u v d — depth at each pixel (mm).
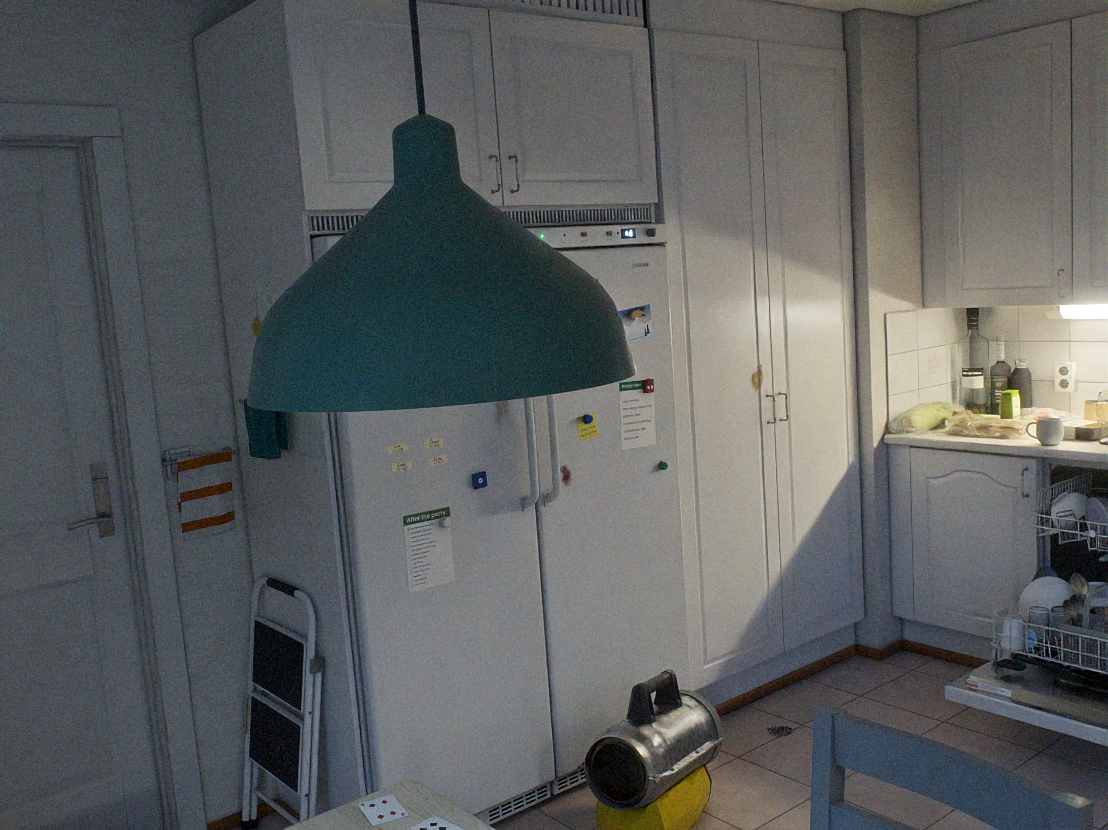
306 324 793
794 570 3989
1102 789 3144
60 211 2945
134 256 2991
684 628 3550
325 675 2968
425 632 2909
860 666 4207
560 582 3199
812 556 4047
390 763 2865
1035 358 4302
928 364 4336
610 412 3283
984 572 3951
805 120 3863
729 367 3690
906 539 4197
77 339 2993
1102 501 3726
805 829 3043
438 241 814
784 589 3954
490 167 3015
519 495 3082
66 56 2860
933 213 4208
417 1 2836
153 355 3053
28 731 2979
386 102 2797
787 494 3930
